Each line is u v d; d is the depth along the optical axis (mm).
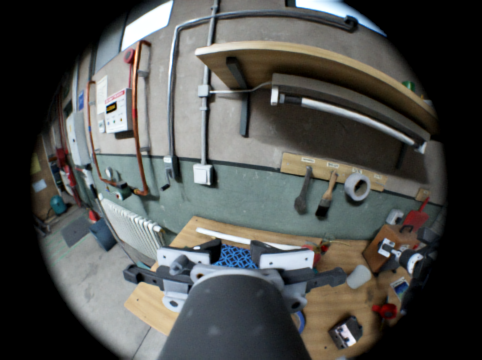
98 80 488
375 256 369
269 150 511
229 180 608
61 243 768
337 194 513
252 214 661
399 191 401
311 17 207
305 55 161
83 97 576
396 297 197
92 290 573
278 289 53
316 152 467
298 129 449
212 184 638
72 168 1248
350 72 158
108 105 492
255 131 491
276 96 270
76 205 1604
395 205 434
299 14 210
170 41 356
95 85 510
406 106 142
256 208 640
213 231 607
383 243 208
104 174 893
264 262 79
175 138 577
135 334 439
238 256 519
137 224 808
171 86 466
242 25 294
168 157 574
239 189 616
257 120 471
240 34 318
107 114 525
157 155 643
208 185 646
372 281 319
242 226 711
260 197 610
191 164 618
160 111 530
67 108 782
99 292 601
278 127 465
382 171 404
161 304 279
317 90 231
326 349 151
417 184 340
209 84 441
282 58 192
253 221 679
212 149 562
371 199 471
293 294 55
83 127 707
